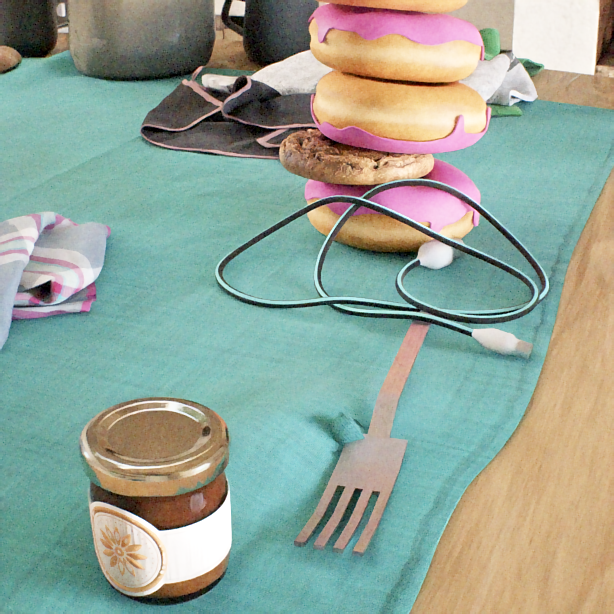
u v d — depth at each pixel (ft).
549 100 3.097
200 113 2.715
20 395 1.398
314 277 1.741
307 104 2.655
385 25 1.775
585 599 1.021
